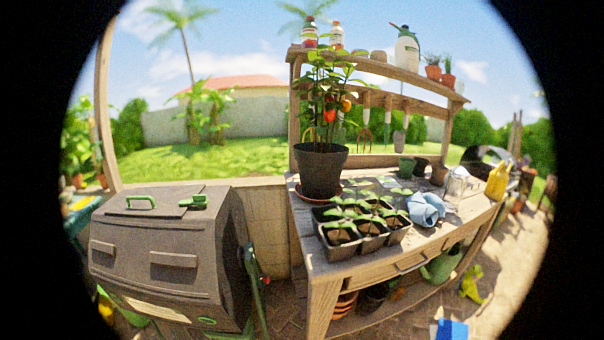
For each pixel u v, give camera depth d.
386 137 0.728
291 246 0.876
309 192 0.487
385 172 0.767
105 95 0.377
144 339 0.350
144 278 0.238
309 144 0.562
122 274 0.216
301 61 0.496
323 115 0.401
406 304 0.629
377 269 0.343
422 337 0.530
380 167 0.840
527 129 4.242
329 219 0.384
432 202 0.385
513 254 0.790
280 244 0.922
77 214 0.296
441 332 0.510
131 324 0.382
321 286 0.300
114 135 3.930
